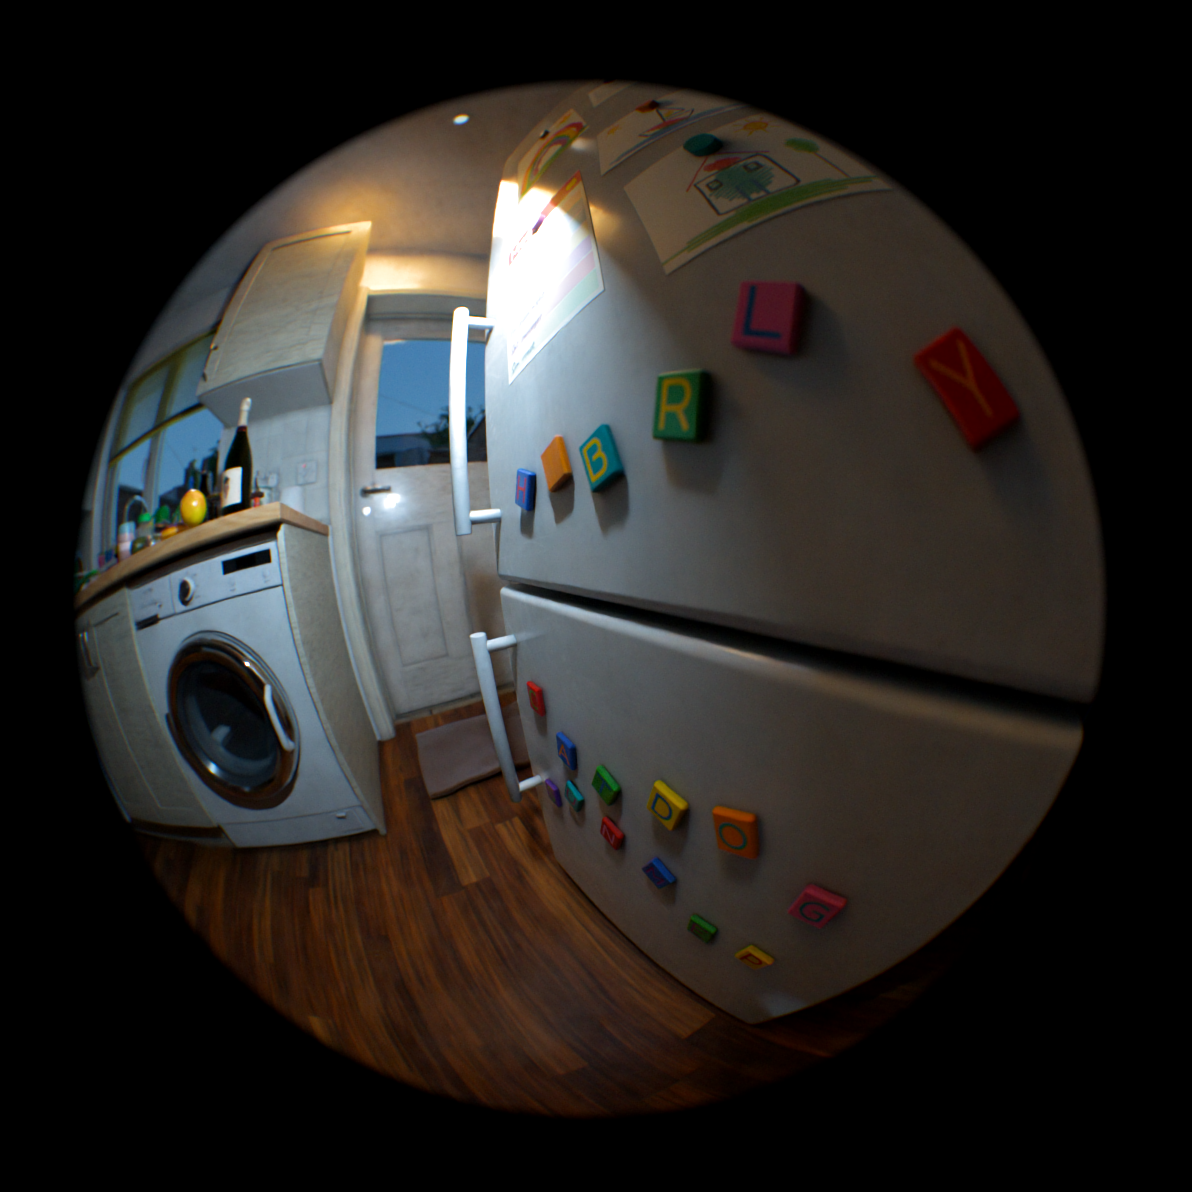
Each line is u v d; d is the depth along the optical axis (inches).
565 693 13.23
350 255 16.42
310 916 10.47
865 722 3.92
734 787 6.56
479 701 57.87
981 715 2.01
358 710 36.32
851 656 4.93
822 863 4.33
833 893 3.81
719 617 6.49
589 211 5.63
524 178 7.49
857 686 4.15
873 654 3.88
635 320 6.21
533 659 15.48
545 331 9.45
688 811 8.05
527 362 10.93
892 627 3.48
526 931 16.19
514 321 11.32
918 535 2.91
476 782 35.79
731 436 5.28
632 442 7.46
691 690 7.41
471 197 20.19
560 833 19.14
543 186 6.69
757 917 5.74
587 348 7.93
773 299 3.25
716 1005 6.93
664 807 8.45
